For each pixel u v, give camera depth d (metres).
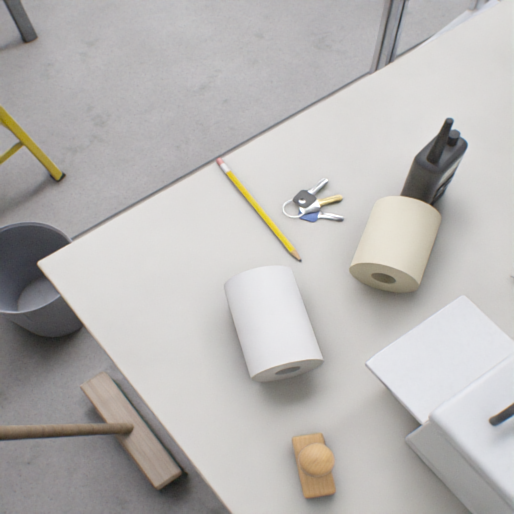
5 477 1.535
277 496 0.648
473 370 0.640
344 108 0.852
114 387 1.505
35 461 1.549
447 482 0.635
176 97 2.010
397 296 0.737
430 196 0.726
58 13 2.173
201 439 0.674
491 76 0.869
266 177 0.809
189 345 0.718
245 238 0.773
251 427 0.678
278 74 2.039
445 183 0.734
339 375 0.699
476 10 1.938
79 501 1.508
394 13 1.552
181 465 1.538
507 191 0.792
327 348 0.712
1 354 1.666
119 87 2.032
